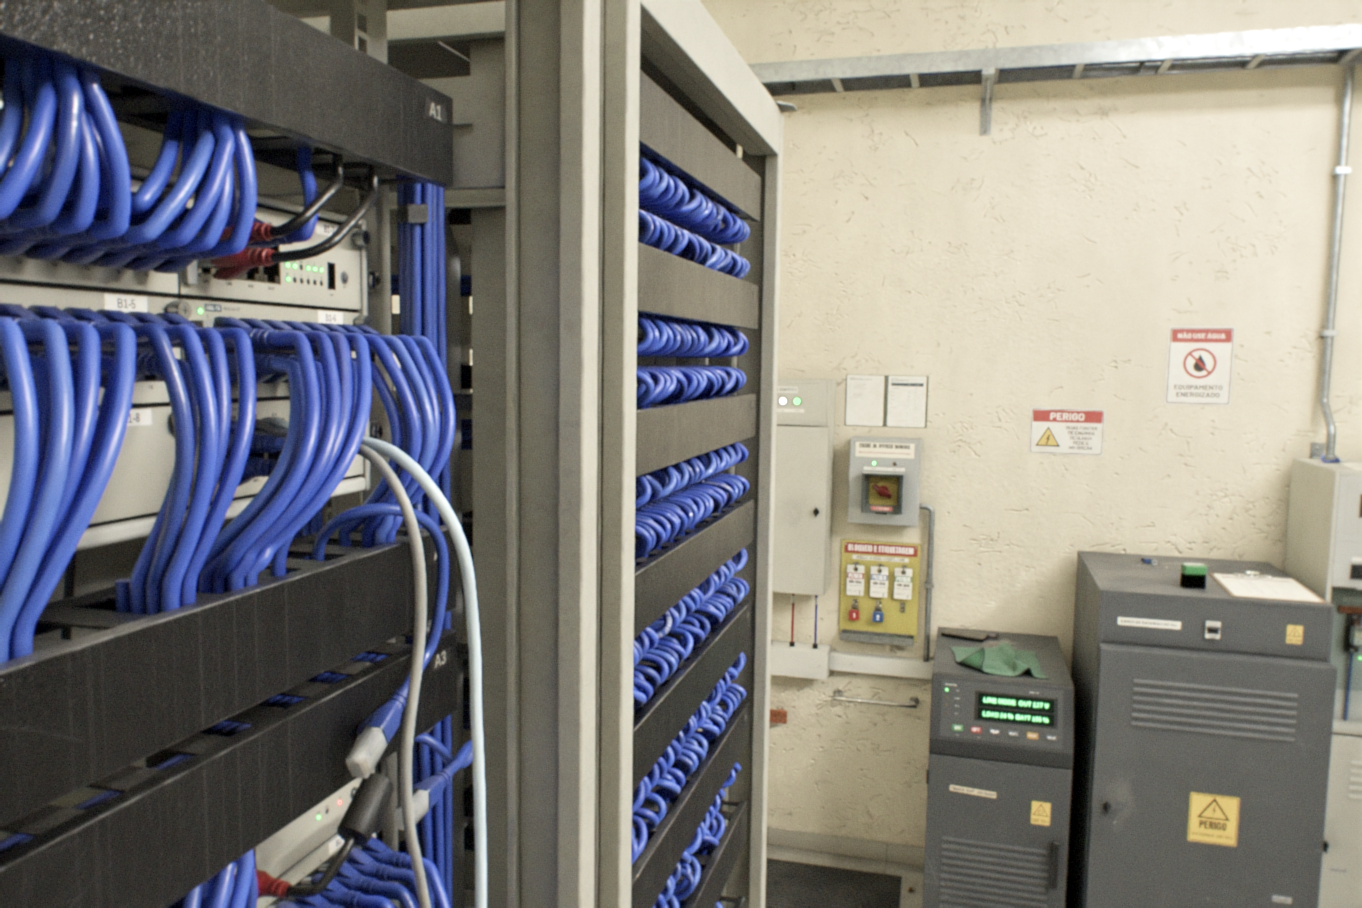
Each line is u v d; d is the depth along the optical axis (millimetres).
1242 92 3217
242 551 413
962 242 3487
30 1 304
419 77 1012
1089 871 2853
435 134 534
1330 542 2875
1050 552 3502
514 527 609
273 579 432
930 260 3521
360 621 486
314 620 451
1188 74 3254
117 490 418
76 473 327
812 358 3663
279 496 415
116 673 345
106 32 331
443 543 523
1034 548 3515
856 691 3731
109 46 332
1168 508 3387
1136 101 3302
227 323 456
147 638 358
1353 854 2914
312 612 449
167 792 370
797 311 3662
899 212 3535
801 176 3615
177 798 375
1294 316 3235
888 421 3608
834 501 3689
